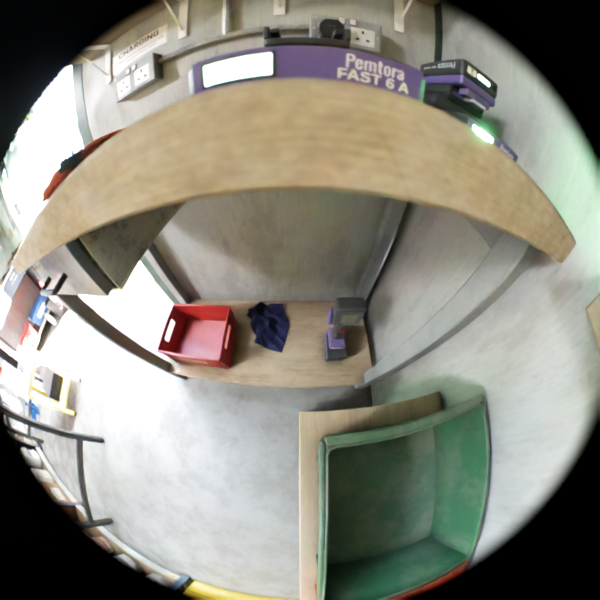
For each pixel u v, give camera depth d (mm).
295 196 483
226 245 621
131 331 886
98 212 50
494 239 161
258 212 522
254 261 689
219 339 740
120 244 176
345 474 223
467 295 206
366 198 480
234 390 752
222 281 782
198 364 663
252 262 693
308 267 718
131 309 989
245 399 730
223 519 331
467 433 167
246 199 484
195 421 637
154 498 303
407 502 159
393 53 132
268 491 465
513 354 148
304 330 783
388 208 459
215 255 657
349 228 570
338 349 658
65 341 712
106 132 193
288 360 701
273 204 503
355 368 679
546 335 89
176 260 665
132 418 565
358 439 165
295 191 471
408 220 488
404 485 189
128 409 590
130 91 121
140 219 211
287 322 793
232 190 58
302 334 771
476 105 73
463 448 159
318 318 818
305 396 749
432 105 111
